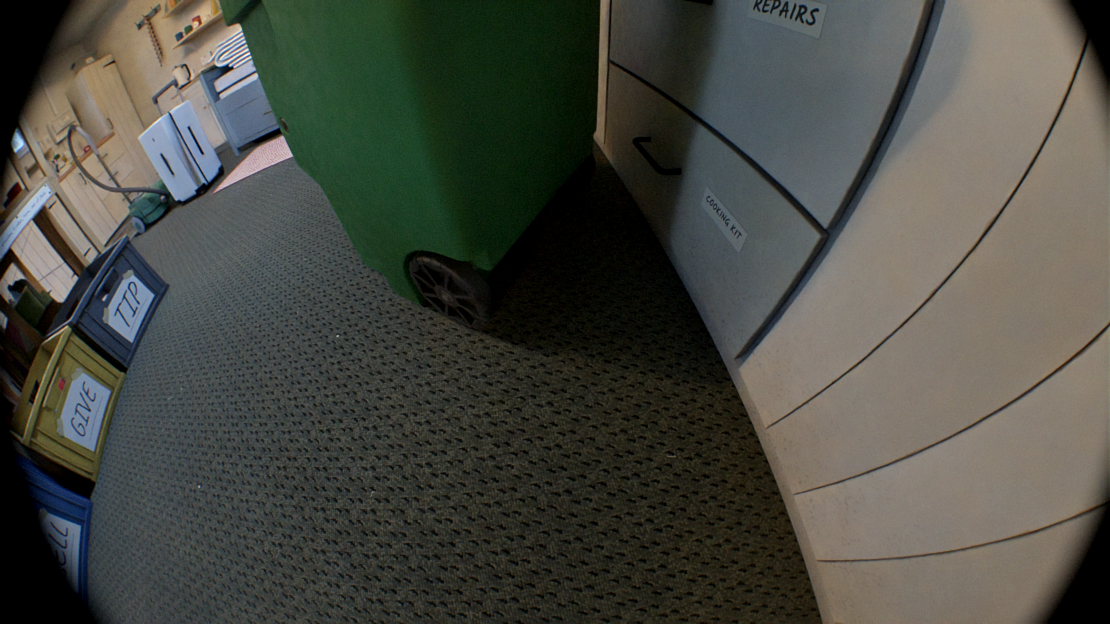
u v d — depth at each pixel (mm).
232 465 340
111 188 648
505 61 300
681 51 387
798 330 296
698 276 505
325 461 381
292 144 422
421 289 516
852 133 183
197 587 170
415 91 227
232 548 247
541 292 597
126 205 1160
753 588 273
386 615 250
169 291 622
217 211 943
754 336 386
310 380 469
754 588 273
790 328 309
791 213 281
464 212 343
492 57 279
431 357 509
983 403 94
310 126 315
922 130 121
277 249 714
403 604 265
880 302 190
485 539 336
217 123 1499
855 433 217
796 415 305
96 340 287
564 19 363
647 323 550
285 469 360
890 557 144
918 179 136
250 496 315
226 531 262
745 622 243
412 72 214
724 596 273
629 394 469
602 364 502
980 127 77
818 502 257
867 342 206
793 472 306
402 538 325
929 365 144
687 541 328
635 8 468
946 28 70
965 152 94
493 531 343
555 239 691
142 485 236
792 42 205
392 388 470
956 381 119
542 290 600
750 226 353
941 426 128
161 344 482
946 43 75
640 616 269
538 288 603
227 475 326
